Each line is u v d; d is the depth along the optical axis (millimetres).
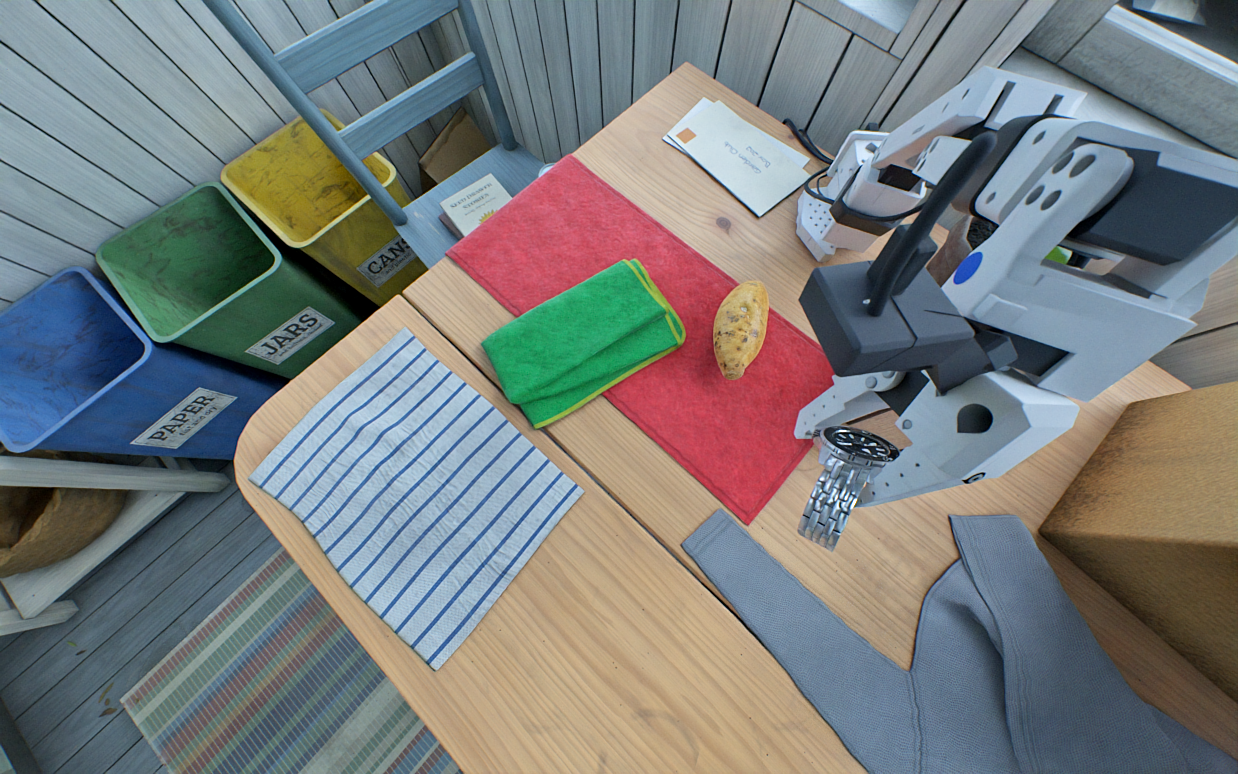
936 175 203
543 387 380
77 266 781
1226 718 317
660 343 391
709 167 465
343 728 933
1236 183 104
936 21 369
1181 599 293
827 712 315
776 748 310
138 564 1035
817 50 451
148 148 765
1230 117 334
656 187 461
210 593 1017
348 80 928
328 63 570
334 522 355
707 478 366
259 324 847
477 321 412
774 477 366
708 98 500
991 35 352
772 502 362
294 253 1002
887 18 398
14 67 607
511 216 444
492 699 319
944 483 166
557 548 351
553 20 691
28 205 704
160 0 664
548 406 380
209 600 1012
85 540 928
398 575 343
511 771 306
